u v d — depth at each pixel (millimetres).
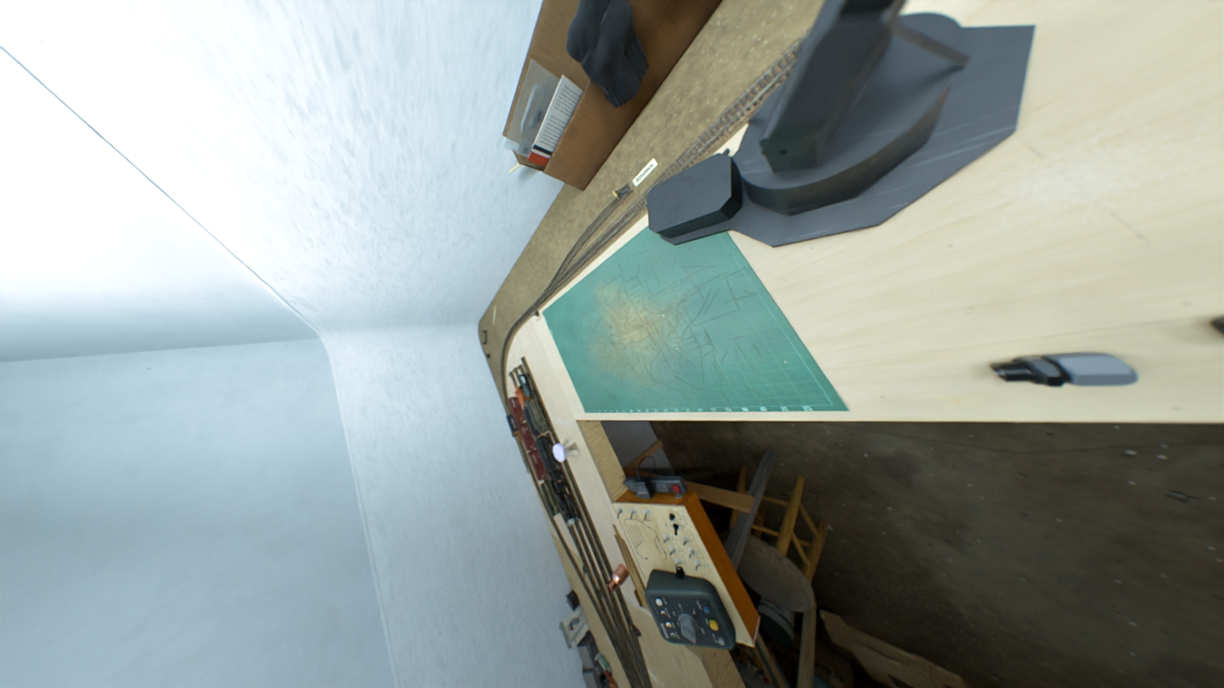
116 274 454
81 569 543
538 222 625
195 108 270
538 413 830
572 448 766
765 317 296
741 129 278
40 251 380
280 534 710
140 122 269
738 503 934
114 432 636
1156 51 133
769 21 242
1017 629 806
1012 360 180
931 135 183
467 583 876
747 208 279
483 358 1310
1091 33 144
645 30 271
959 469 827
